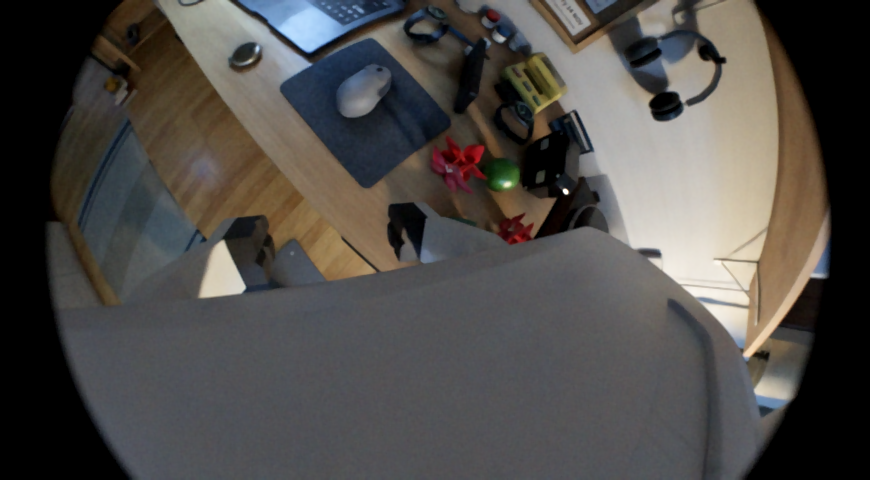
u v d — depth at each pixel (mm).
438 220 65
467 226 64
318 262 856
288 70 195
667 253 436
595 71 295
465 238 60
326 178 229
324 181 228
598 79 304
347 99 205
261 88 182
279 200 778
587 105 375
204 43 122
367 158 245
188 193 564
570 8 214
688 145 228
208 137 591
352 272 918
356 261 925
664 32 128
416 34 256
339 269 894
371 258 253
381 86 225
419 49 269
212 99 569
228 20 131
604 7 169
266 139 194
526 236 272
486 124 318
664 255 451
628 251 51
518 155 345
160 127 429
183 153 530
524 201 350
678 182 297
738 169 142
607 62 260
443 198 289
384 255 259
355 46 227
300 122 211
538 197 343
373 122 246
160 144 445
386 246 260
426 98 273
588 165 504
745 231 167
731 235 209
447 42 288
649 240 477
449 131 292
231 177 670
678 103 173
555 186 279
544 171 301
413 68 266
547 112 385
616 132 365
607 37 218
